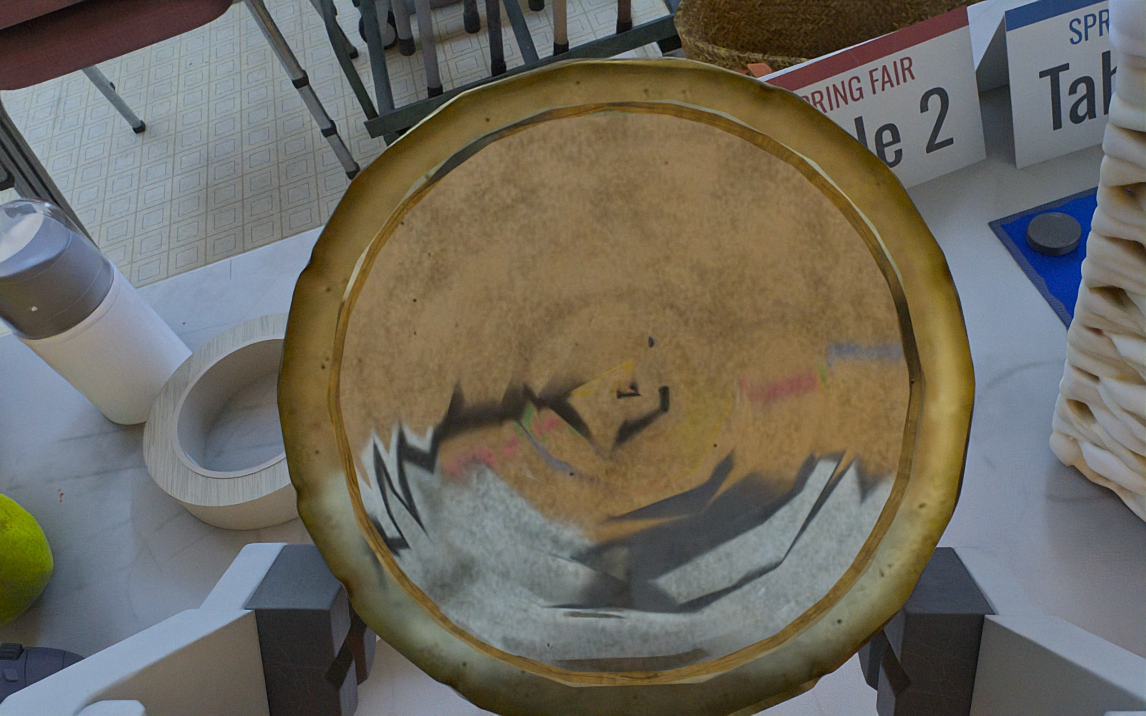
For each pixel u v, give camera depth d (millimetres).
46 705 89
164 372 487
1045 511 363
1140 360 299
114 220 1872
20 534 410
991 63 473
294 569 114
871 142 460
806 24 1400
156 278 1738
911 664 106
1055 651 96
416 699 374
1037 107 452
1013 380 398
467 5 1499
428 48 1512
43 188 1535
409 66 1958
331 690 109
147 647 98
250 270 548
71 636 428
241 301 534
